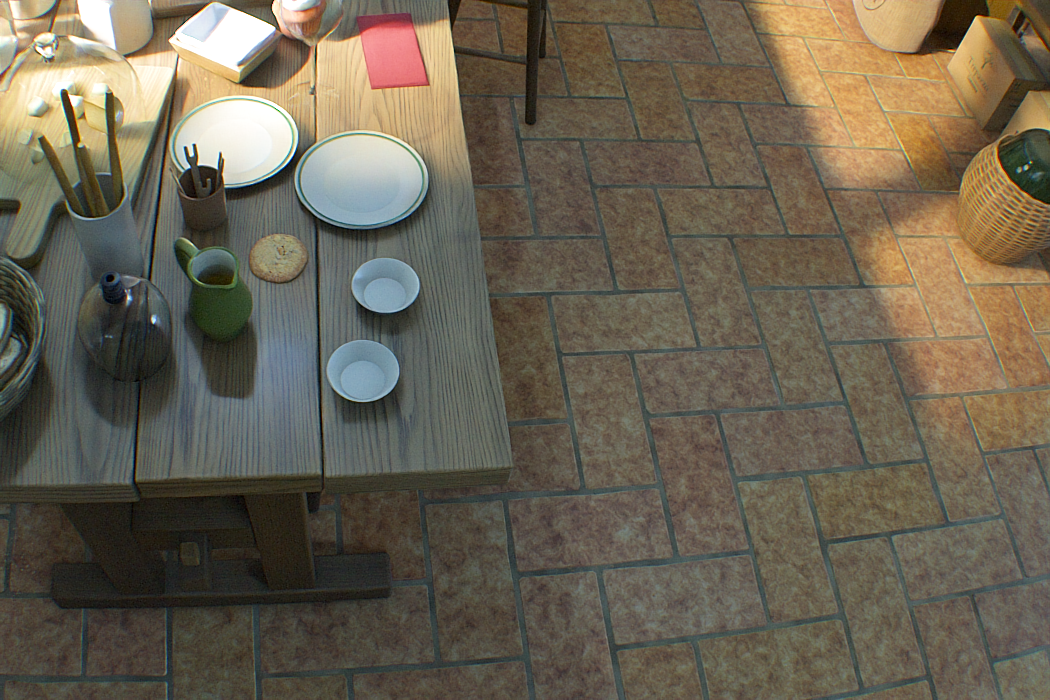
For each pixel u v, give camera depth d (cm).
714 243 223.9
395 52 132.0
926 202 244.4
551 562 174.5
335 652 159.3
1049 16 234.2
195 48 122.4
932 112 267.3
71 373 97.5
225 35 126.7
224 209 110.4
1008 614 180.5
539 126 236.9
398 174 119.0
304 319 105.8
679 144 240.9
